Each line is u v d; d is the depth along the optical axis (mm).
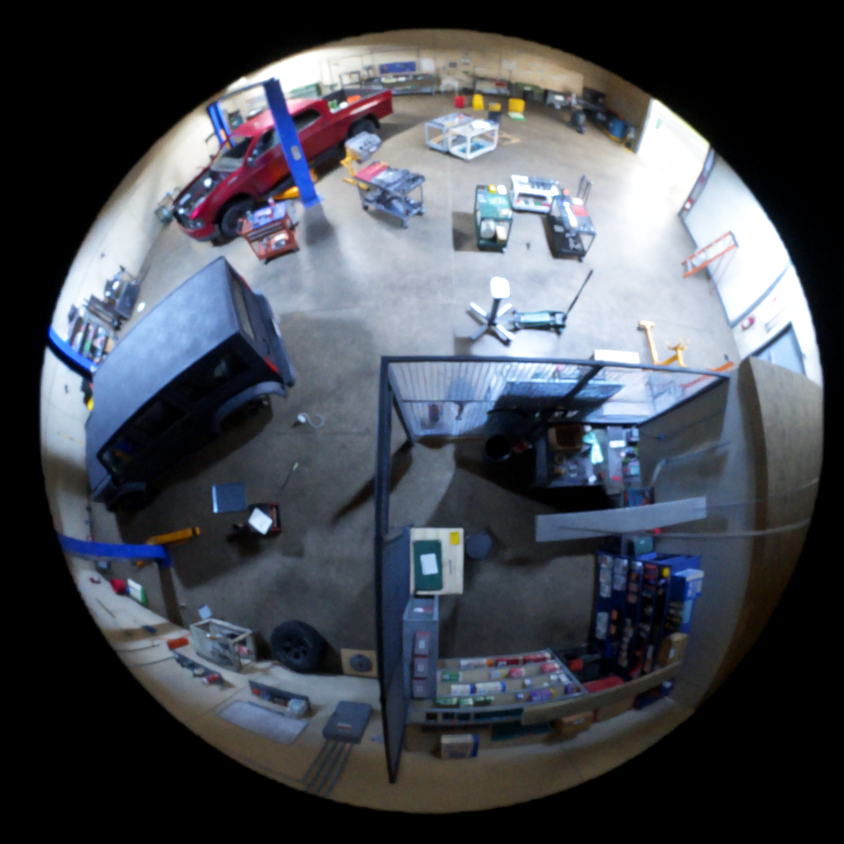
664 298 5175
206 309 3137
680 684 1889
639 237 5575
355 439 4647
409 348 4960
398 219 5653
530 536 4270
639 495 3476
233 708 2118
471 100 7345
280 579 4171
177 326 3109
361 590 4139
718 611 1875
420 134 6577
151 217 5636
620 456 3600
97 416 2883
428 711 2409
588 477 3496
